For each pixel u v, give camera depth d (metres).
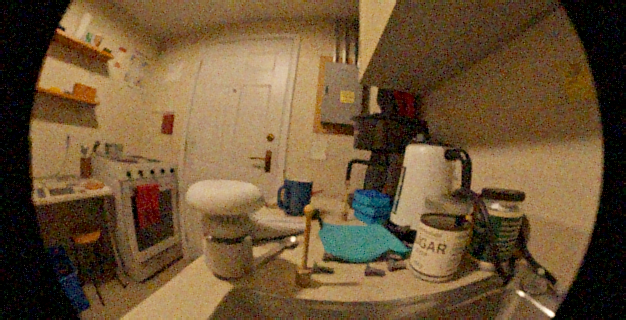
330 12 1.218
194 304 0.130
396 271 0.249
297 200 0.512
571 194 0.093
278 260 0.271
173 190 1.293
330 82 1.230
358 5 1.091
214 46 1.372
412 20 0.337
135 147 1.337
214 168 1.348
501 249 0.180
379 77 0.705
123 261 0.744
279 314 0.149
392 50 0.492
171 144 1.368
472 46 0.343
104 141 0.922
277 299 0.172
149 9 0.853
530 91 0.213
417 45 0.433
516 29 0.191
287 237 0.350
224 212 0.174
